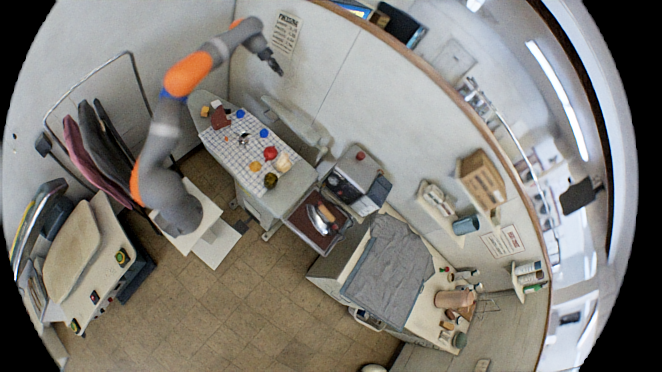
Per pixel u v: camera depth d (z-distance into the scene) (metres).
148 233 1.346
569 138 1.632
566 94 0.893
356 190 1.040
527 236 0.713
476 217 0.892
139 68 0.689
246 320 1.378
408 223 1.365
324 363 1.377
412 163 1.041
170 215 0.647
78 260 0.400
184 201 0.638
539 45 0.853
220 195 1.806
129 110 0.818
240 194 1.468
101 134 0.576
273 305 1.530
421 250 1.282
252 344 1.281
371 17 2.009
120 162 0.791
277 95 1.325
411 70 0.713
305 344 1.434
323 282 1.365
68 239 0.393
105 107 0.613
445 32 3.175
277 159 1.183
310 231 1.075
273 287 1.610
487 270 1.100
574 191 1.058
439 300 1.092
